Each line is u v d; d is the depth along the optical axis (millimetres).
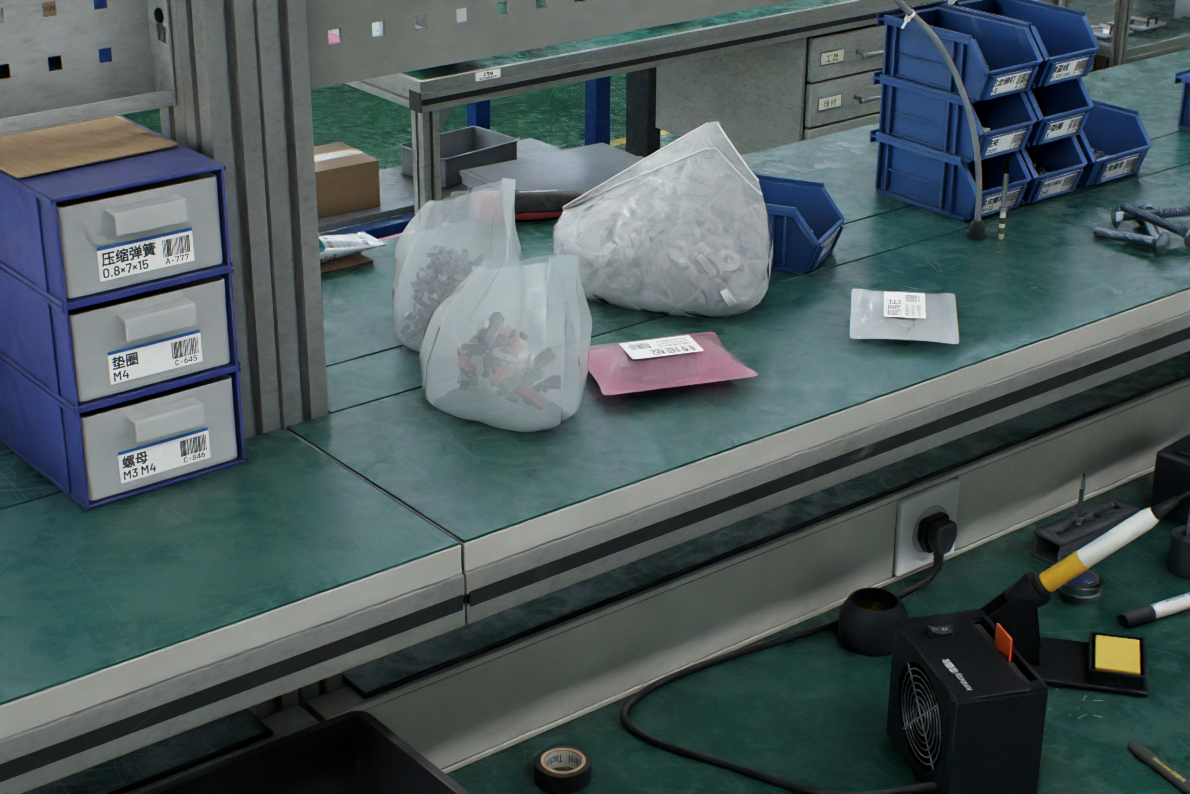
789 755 1707
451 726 1667
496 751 1709
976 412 1639
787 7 4396
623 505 1416
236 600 1257
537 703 1723
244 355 1460
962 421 1631
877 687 1808
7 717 1152
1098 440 2138
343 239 1823
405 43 1495
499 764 1694
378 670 1634
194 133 1406
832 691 1802
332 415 1520
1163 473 2100
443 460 1447
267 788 1503
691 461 1448
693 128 4816
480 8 1528
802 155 2159
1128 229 1932
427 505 1380
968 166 2029
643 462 1445
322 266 1822
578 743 1723
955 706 1575
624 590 1759
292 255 1473
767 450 1495
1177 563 1998
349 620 1288
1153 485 2114
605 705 1777
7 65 7128
